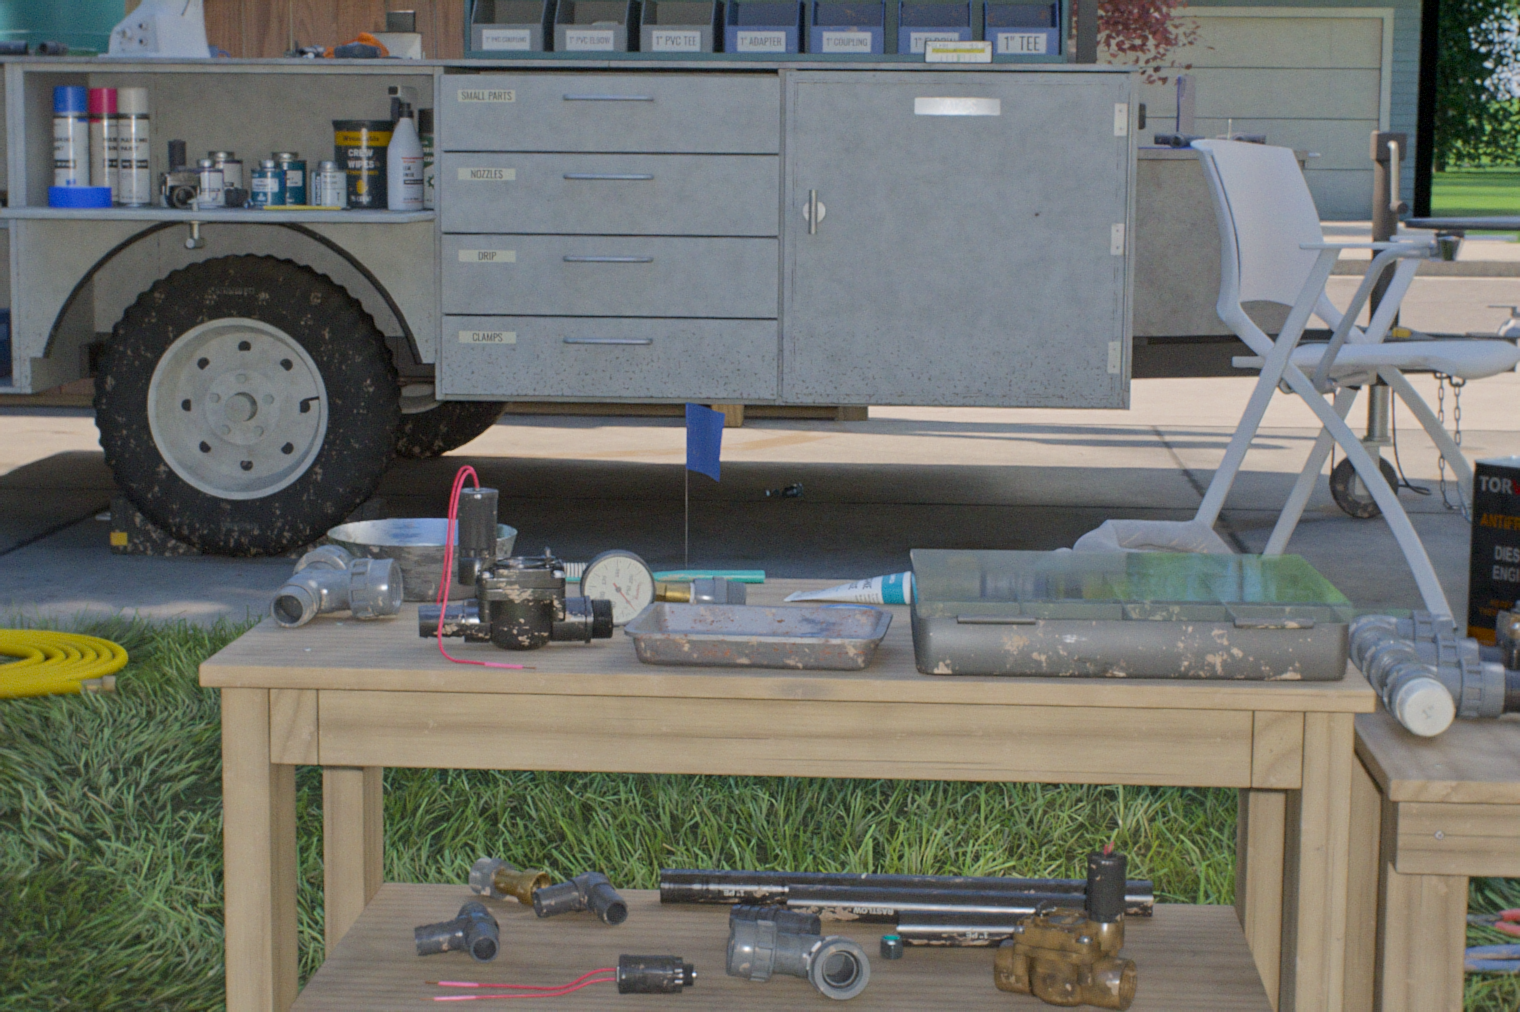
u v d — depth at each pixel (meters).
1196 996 2.310
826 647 2.141
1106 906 2.253
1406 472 7.166
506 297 5.351
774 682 2.124
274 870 2.205
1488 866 2.147
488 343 5.365
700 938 2.464
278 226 5.804
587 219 5.321
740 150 5.284
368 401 5.452
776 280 5.312
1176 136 6.024
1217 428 8.224
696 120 5.282
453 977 2.343
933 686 2.117
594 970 2.304
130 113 5.553
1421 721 2.219
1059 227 5.263
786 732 2.149
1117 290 5.271
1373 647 2.400
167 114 5.788
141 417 5.487
